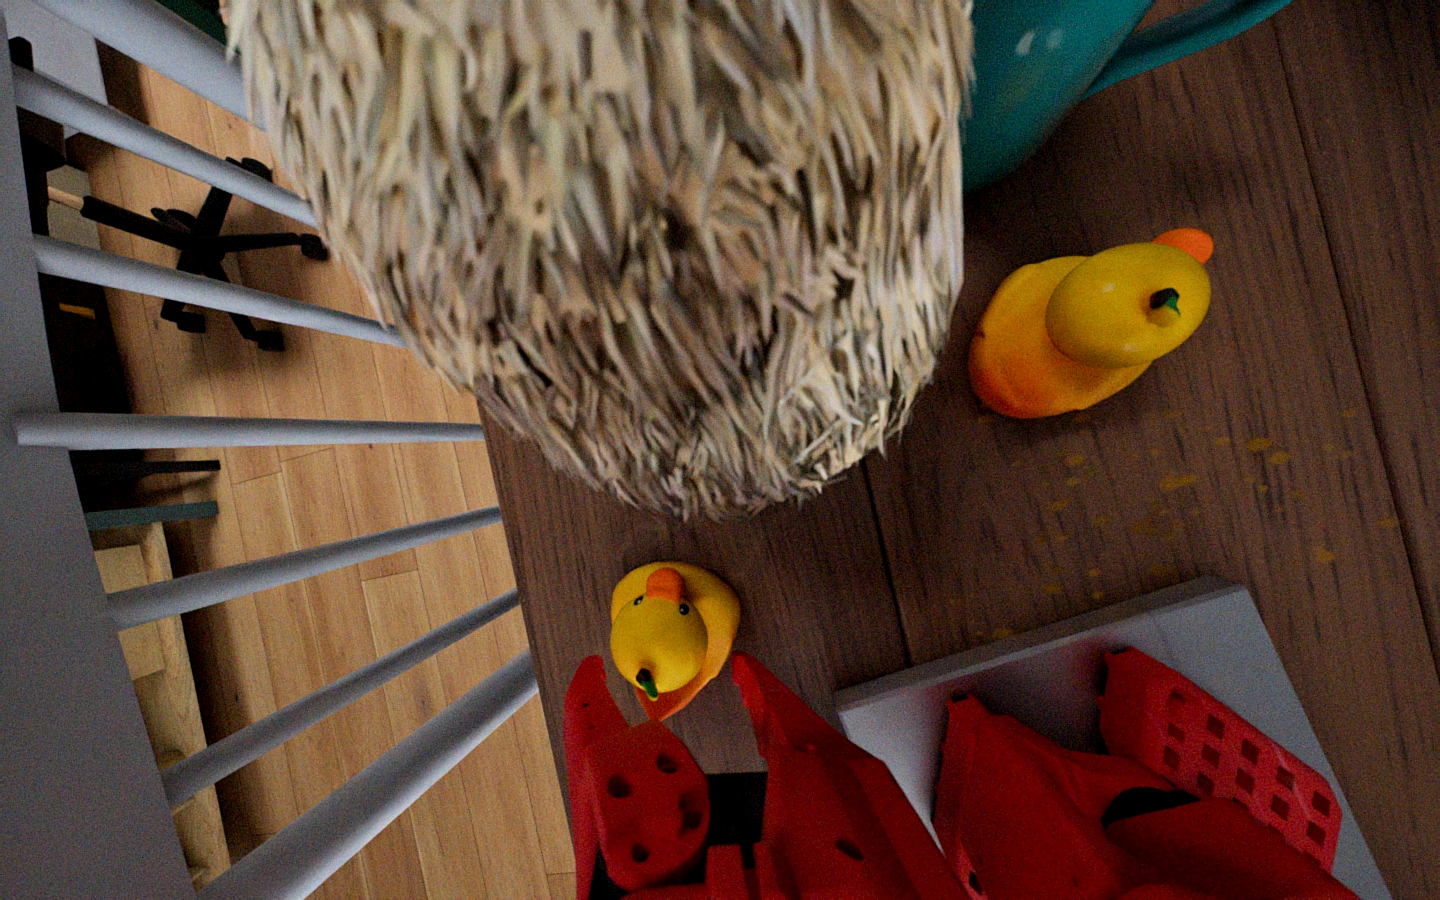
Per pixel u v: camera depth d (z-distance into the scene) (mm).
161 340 1154
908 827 72
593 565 168
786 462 55
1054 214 139
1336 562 128
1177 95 133
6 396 121
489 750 1012
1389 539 126
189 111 1123
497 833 1013
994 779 97
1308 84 127
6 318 123
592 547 168
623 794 70
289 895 139
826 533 153
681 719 163
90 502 1196
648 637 118
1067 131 138
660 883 57
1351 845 119
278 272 1086
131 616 131
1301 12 127
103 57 1169
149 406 1166
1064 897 73
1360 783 128
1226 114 131
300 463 1086
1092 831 75
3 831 101
